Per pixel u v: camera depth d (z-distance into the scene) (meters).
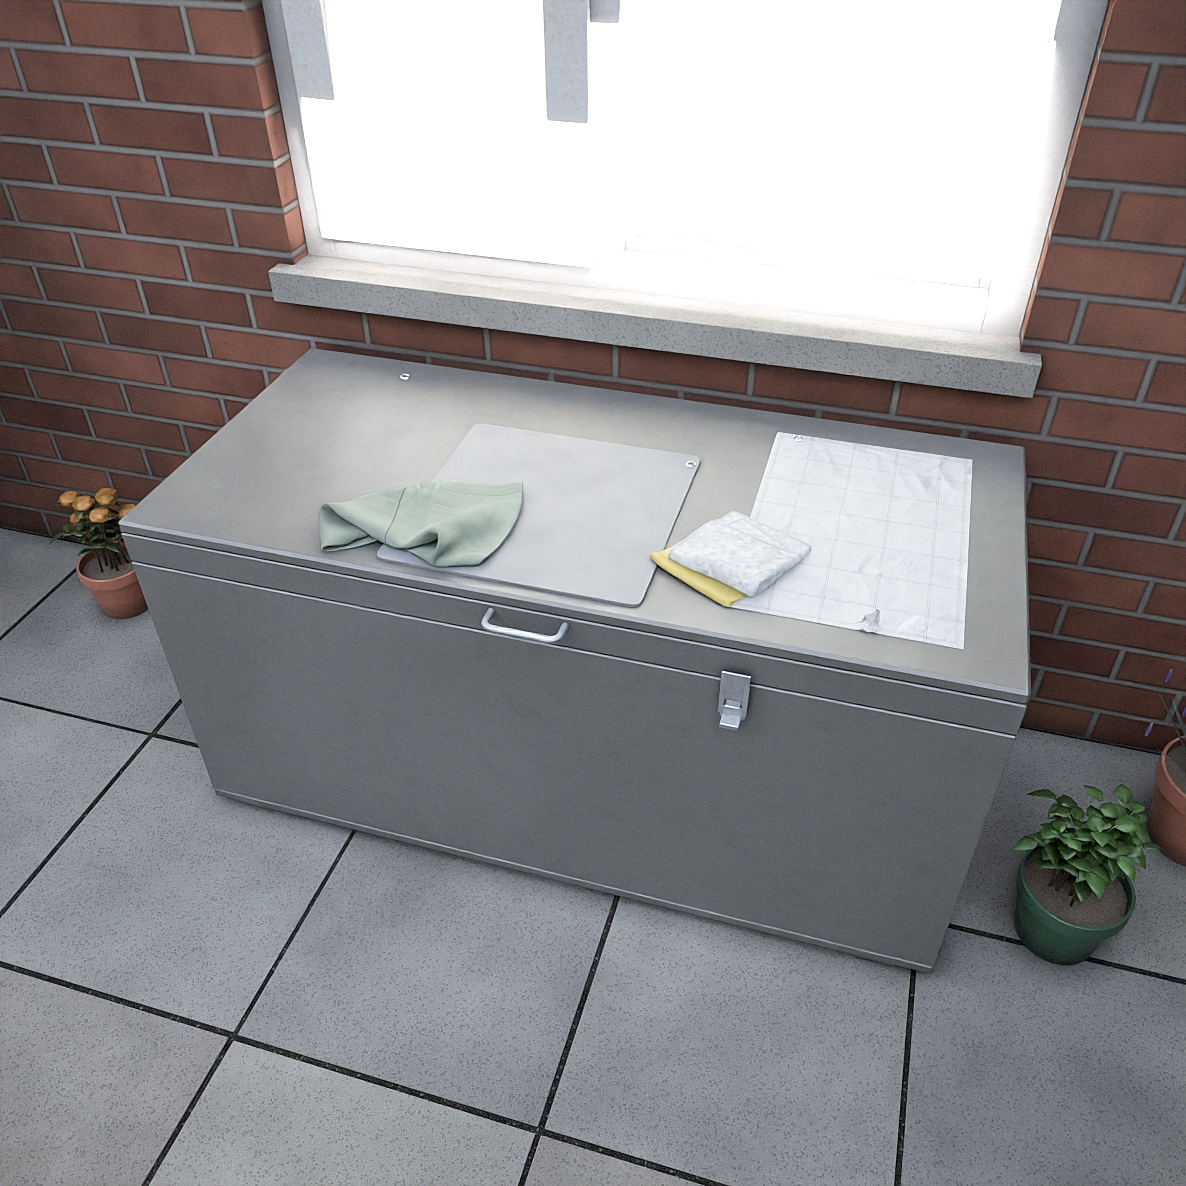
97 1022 1.525
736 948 1.610
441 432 1.631
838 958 1.596
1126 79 1.293
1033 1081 1.450
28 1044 1.500
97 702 2.026
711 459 1.566
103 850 1.759
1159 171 1.343
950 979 1.568
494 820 1.631
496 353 1.793
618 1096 1.438
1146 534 1.654
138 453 2.192
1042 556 1.731
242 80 1.623
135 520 1.456
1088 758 1.900
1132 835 1.454
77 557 2.382
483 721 1.492
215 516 1.462
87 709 2.012
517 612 1.339
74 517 2.144
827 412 1.683
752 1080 1.454
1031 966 1.584
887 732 1.283
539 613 1.330
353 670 1.505
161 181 1.775
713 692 1.326
